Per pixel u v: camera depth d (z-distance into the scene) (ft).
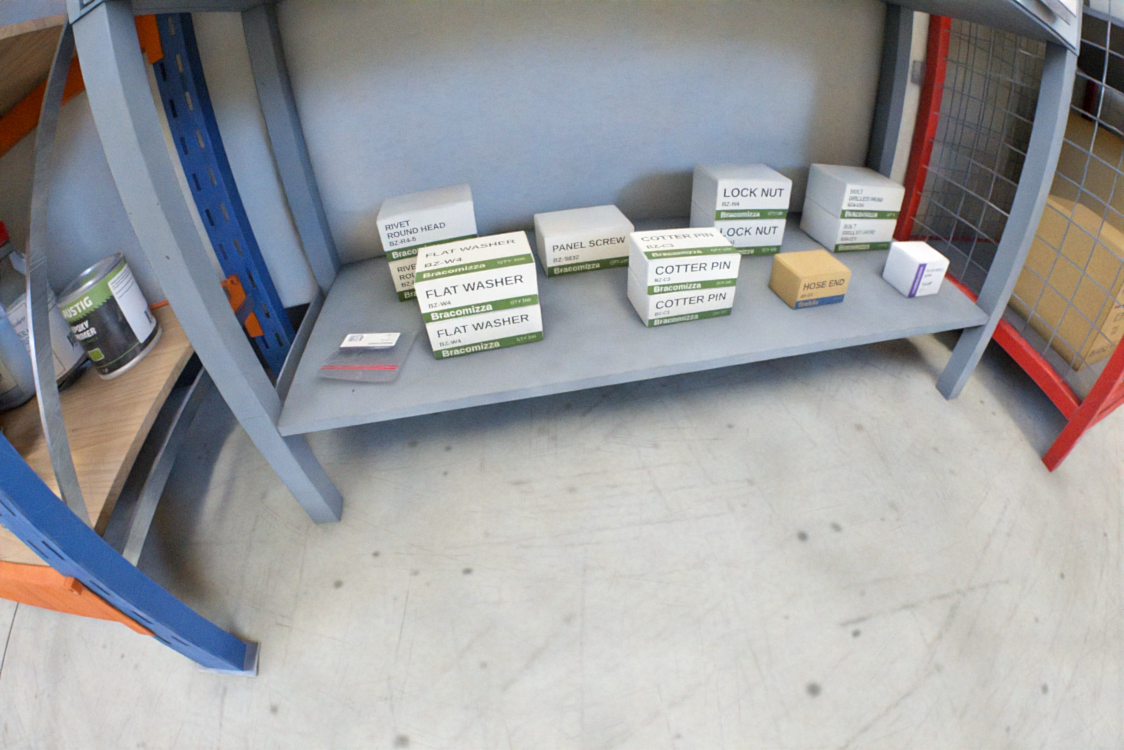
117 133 0.578
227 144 1.465
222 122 1.396
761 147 1.866
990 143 1.833
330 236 1.827
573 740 0.987
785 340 1.329
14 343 1.154
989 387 1.750
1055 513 1.166
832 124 1.792
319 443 1.824
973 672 0.871
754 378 1.934
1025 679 0.771
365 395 1.274
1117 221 1.146
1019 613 0.946
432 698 1.084
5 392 1.157
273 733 0.960
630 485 1.588
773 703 0.989
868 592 1.174
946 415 1.658
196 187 1.377
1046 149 0.866
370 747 0.965
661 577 1.325
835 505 1.429
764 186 1.527
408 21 1.326
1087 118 1.497
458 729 1.017
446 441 1.795
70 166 1.223
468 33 1.403
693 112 1.732
